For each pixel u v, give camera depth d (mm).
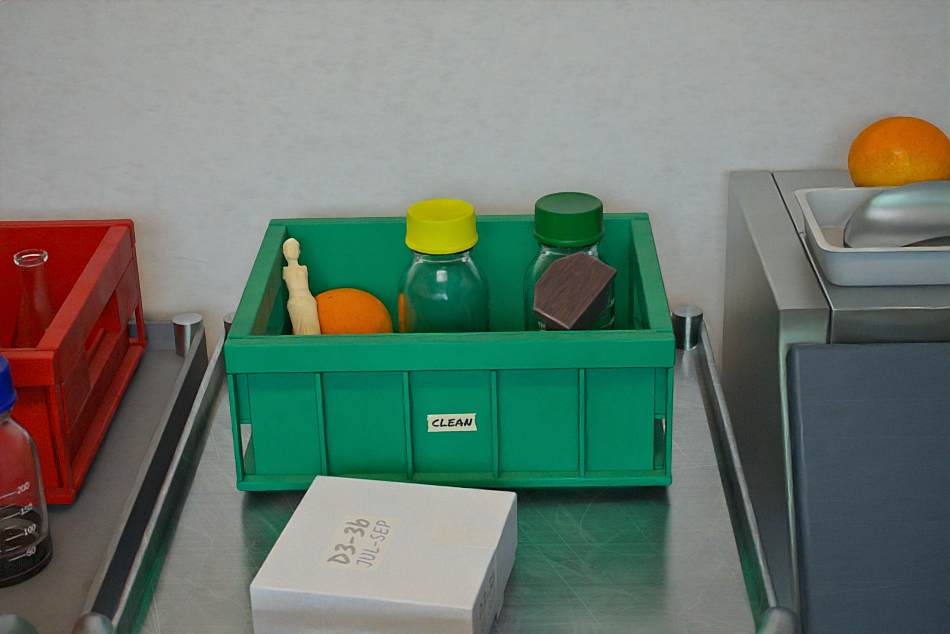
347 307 1267
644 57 1363
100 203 1426
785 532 1099
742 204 1298
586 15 1351
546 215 1226
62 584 1066
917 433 1077
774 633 844
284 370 1113
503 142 1396
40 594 1056
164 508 1116
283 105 1387
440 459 1151
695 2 1344
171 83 1382
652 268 1209
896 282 1139
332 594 958
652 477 1141
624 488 1159
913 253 1126
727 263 1384
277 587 965
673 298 1449
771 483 1157
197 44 1368
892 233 1202
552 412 1135
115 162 1411
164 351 1386
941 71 1363
